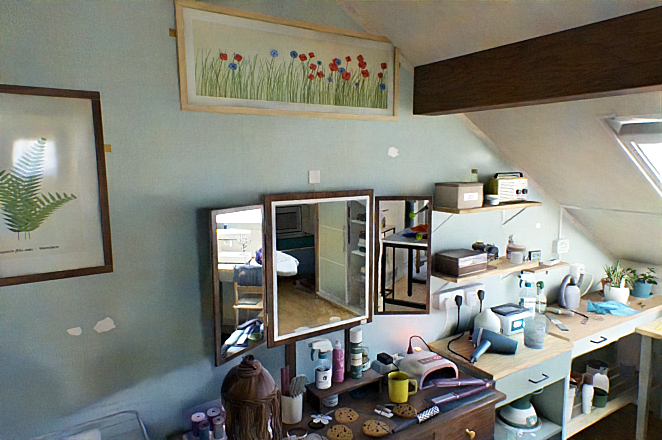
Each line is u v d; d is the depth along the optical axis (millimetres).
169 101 1465
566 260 2854
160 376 1551
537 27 1483
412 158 2061
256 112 1610
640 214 2396
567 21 1410
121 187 1417
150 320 1511
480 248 2206
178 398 1594
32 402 1358
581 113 1812
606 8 1311
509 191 2254
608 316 2600
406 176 2054
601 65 1365
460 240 2302
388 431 1565
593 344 2477
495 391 1852
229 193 1608
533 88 1546
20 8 1239
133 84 1403
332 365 1784
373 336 2056
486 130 2263
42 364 1359
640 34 1278
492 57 1669
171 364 1567
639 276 3107
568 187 2477
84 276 1390
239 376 1297
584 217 2771
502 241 2487
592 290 3065
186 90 1472
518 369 1994
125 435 1512
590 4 1320
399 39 1859
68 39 1302
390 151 1985
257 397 1268
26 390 1346
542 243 2694
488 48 1678
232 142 1593
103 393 1460
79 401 1425
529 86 1557
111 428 1486
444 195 2077
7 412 1328
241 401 1259
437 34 1727
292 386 1563
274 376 1796
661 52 1241
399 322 2135
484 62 1699
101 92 1359
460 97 1803
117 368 1473
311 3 1699
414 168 2075
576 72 1425
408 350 2101
